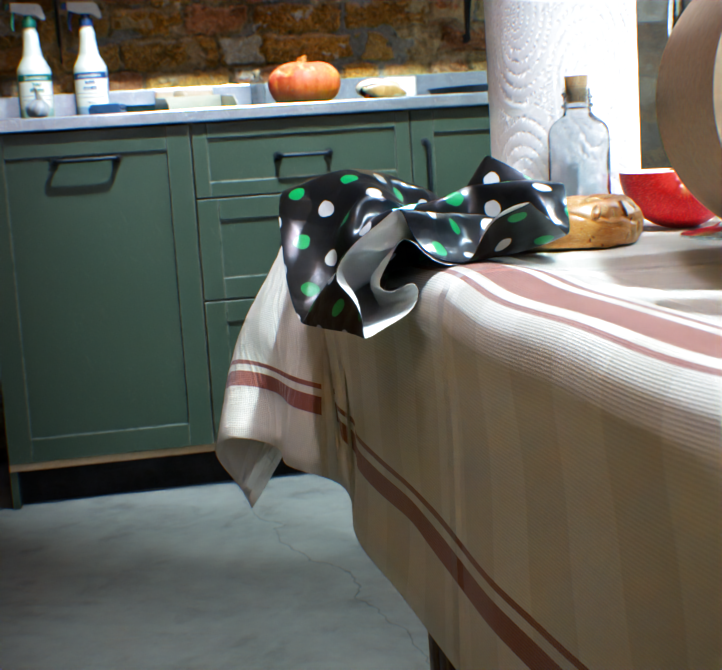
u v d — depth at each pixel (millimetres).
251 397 1075
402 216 667
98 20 3534
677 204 831
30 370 3079
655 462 391
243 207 3119
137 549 2759
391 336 748
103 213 3065
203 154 3085
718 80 527
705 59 554
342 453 998
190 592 2475
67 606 2442
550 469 490
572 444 461
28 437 3091
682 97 620
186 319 3127
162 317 3123
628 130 910
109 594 2493
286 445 1040
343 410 943
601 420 429
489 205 732
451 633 655
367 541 844
